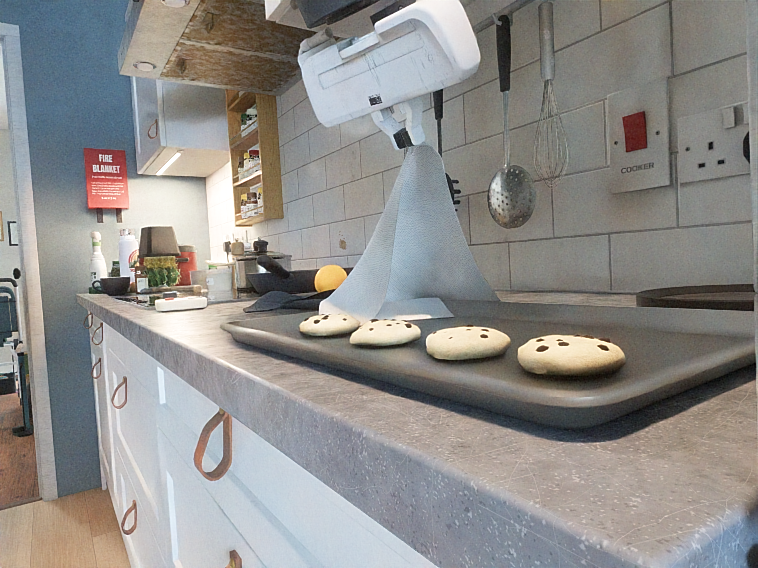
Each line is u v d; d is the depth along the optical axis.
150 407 0.938
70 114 2.322
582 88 0.790
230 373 0.358
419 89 0.475
